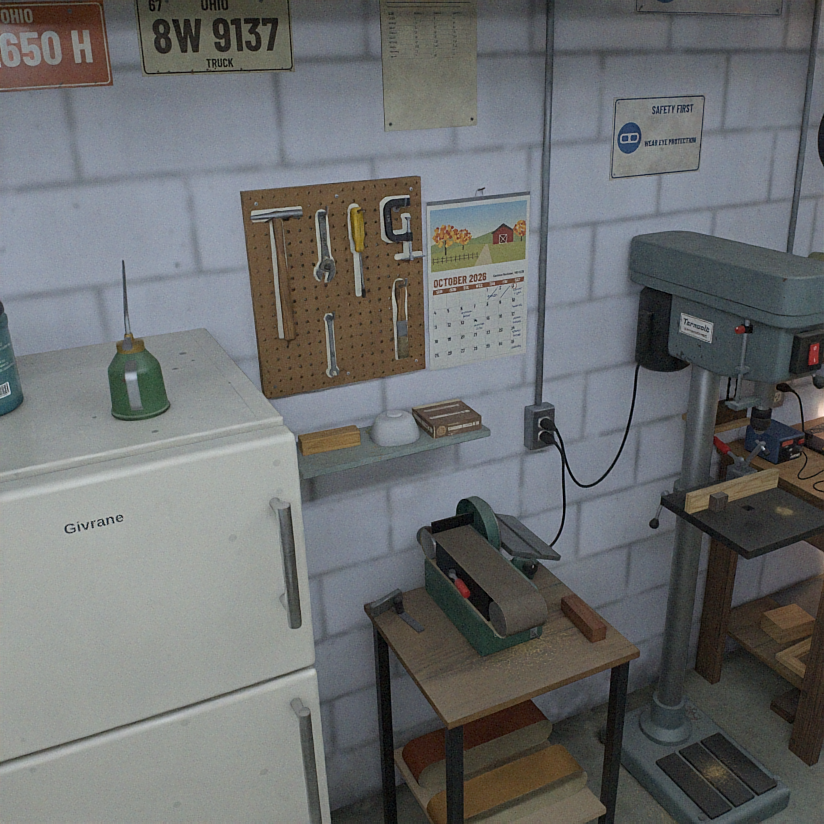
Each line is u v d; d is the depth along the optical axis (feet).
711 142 7.255
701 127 7.146
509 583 5.929
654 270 6.883
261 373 6.123
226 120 5.474
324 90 5.680
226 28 5.277
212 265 5.755
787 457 8.068
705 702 9.194
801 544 9.854
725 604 9.030
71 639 3.931
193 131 5.409
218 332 5.933
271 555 4.249
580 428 7.726
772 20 7.097
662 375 7.944
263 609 4.339
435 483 7.219
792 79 7.412
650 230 7.292
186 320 5.806
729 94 7.164
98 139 5.183
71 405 4.479
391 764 7.472
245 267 5.858
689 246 6.693
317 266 5.996
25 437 4.102
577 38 6.363
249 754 4.623
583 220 6.953
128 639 4.061
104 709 4.134
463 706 5.784
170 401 4.488
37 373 4.980
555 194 6.751
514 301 6.904
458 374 6.937
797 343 5.941
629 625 8.983
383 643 6.951
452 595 6.500
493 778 6.881
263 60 5.440
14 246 5.182
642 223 7.228
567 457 7.779
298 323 6.082
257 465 4.042
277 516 3.990
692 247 6.655
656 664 9.421
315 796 4.673
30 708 3.958
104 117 5.155
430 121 6.071
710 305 6.403
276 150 5.678
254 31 5.355
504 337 6.984
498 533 6.630
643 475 8.295
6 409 4.371
